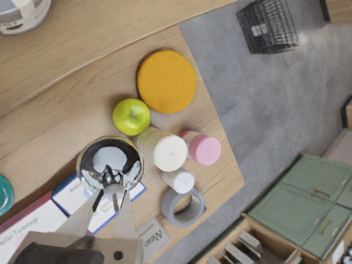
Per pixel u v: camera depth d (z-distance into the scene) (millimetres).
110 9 205
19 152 375
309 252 1315
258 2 1406
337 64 2436
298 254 1324
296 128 2130
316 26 2094
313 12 2040
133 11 217
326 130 2489
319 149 2465
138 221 528
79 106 421
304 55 2034
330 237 1289
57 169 417
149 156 393
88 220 180
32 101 374
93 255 98
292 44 1510
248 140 1796
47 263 87
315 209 1543
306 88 2124
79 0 189
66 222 164
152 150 376
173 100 495
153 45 475
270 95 1850
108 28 208
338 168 1763
